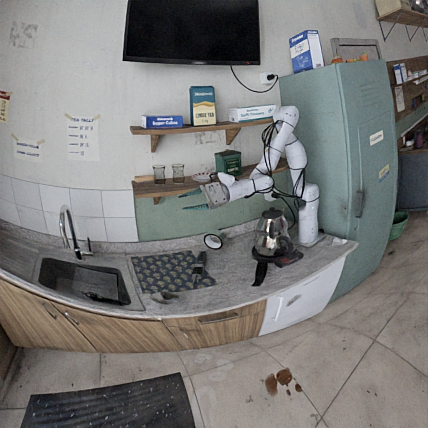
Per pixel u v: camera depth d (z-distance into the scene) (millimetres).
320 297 316
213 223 868
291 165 849
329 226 733
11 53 844
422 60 2450
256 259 599
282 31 1566
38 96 832
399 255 493
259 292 350
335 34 1801
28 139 726
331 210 772
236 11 1260
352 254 553
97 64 1014
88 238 549
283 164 1011
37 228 510
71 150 795
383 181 816
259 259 590
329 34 1767
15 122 731
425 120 1983
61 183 705
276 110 951
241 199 978
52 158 742
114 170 836
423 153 1280
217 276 495
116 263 516
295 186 835
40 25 961
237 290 382
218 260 625
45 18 985
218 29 1188
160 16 1082
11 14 909
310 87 1128
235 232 858
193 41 1116
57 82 898
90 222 659
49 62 917
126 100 1001
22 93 802
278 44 1504
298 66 1294
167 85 1113
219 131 1111
